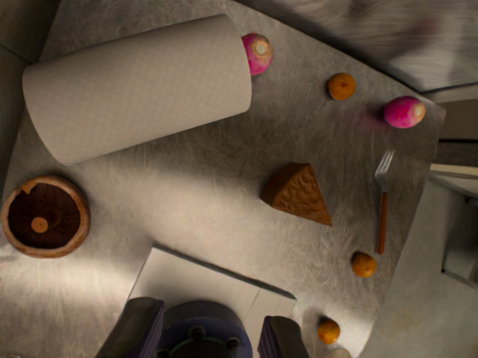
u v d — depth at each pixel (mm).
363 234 510
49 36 353
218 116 341
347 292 518
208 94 303
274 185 423
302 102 450
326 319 515
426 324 1838
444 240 1768
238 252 456
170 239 427
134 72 274
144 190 409
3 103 336
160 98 288
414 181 525
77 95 263
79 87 263
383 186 495
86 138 285
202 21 302
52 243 363
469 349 2051
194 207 430
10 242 339
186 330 387
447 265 1809
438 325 1876
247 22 414
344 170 484
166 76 281
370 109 482
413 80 489
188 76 287
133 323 83
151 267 410
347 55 460
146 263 408
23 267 381
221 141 427
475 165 1061
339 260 504
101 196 396
